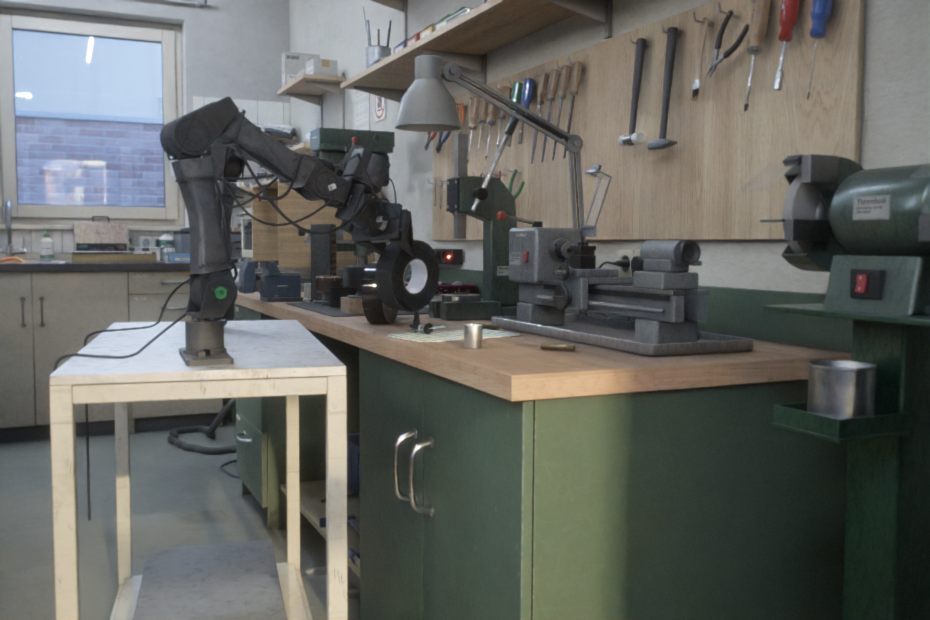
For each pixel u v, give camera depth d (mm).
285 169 1598
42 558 2830
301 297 2916
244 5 5286
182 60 5294
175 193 5307
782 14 1666
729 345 1587
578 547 1379
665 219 2071
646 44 2121
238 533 3084
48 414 4481
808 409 1227
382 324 2105
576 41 2446
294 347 1737
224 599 1876
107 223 4847
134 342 1807
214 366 1465
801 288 1726
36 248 4915
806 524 1570
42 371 4456
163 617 1784
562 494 1360
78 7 4926
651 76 2106
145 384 1399
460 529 1546
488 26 2558
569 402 1354
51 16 4995
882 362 1232
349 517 2680
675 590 1461
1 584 2614
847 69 1585
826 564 1596
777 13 1735
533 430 1337
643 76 2135
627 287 1677
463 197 2234
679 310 1562
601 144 2306
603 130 2296
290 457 2351
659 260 1616
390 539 1882
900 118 1514
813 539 1579
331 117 4633
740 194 1842
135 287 4607
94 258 4572
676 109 2024
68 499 1379
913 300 1162
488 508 1441
